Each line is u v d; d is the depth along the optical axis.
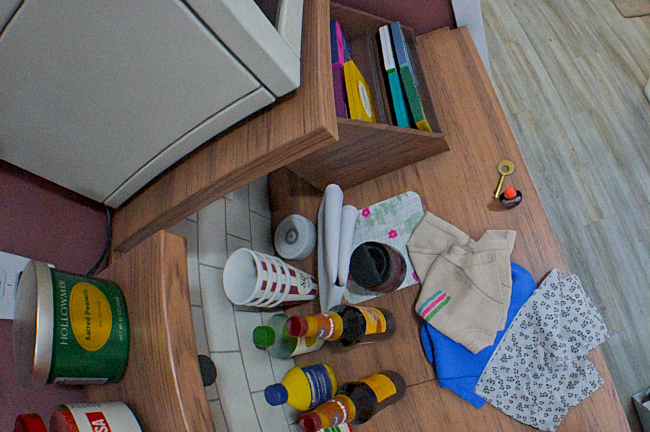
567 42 1.929
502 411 0.554
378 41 0.750
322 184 0.636
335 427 0.494
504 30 1.976
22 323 0.073
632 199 1.618
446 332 0.554
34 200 0.133
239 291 0.463
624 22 1.980
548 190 1.646
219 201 0.515
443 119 0.737
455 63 0.785
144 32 0.132
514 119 1.771
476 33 0.875
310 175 0.590
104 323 0.139
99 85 0.131
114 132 0.174
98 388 0.145
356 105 0.546
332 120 0.293
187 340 0.186
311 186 0.702
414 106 0.627
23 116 0.084
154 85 0.173
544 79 1.845
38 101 0.090
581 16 2.000
